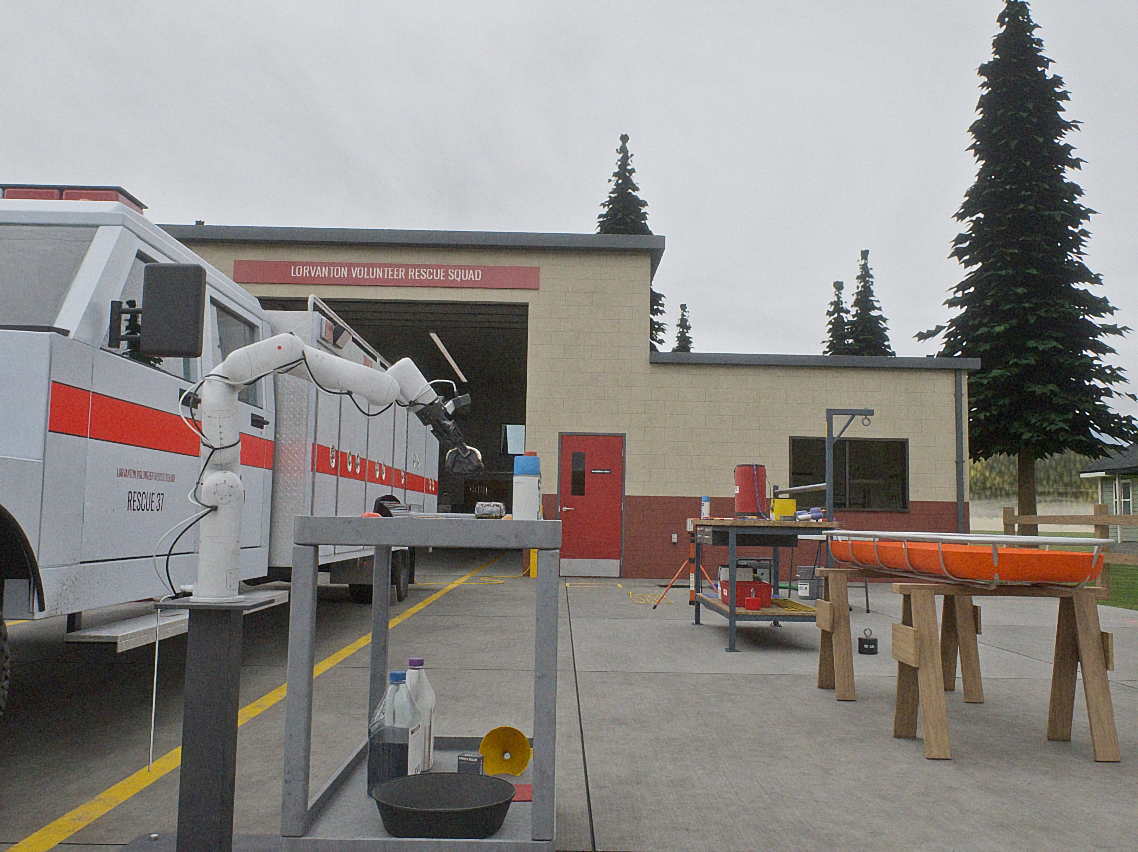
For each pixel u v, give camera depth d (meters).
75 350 3.480
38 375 3.291
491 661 6.032
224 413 2.475
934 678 3.799
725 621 8.742
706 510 8.431
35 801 2.960
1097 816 3.012
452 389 28.535
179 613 4.282
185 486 4.528
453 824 2.143
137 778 3.235
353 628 7.657
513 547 2.112
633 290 15.450
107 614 8.351
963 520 15.124
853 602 11.159
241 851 2.516
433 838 2.147
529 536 2.114
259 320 5.760
